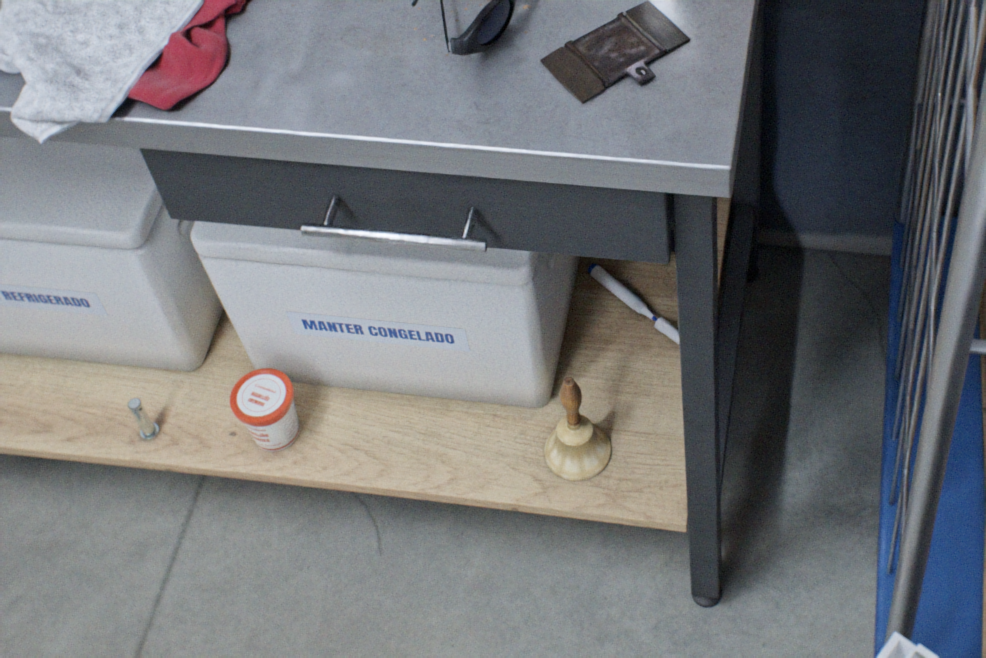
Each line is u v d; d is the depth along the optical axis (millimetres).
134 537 2105
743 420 2140
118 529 2114
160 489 2148
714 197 1366
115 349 2007
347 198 1405
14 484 2173
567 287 2001
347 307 1829
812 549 2012
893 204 2202
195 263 1969
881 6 1916
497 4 1343
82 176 1854
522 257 1723
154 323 1937
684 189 1292
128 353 2010
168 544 2093
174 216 1476
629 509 1847
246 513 2113
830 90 2045
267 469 1923
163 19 1403
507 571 2026
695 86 1322
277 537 2086
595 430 1888
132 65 1373
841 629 1943
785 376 2179
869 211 2223
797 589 1980
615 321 2020
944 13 1600
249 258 1781
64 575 2079
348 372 1953
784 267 2299
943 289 2056
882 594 1797
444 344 1857
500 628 1978
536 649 1957
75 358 2045
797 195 2223
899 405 1856
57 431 1985
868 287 2264
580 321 2024
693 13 1379
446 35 1338
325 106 1343
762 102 2085
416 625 1990
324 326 1872
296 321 1874
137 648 2005
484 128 1311
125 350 2005
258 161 1386
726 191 1285
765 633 1947
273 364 1969
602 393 1952
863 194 2196
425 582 2026
